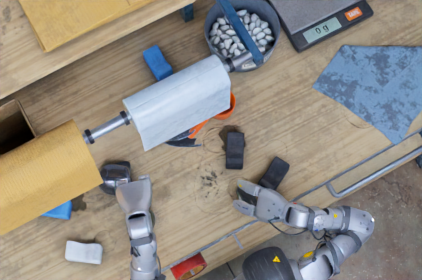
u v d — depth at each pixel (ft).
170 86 6.790
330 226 7.409
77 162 6.657
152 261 6.898
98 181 7.168
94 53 8.749
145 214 6.790
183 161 8.370
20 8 6.146
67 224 8.193
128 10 6.071
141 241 6.729
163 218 8.196
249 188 7.625
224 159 8.369
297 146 8.396
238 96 8.570
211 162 8.362
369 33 8.765
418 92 8.546
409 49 8.629
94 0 6.034
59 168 6.620
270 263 6.588
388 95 8.543
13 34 6.081
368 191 11.217
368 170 10.563
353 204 11.166
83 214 8.222
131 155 8.399
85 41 6.049
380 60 8.651
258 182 8.128
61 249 8.117
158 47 8.580
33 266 8.068
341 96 8.547
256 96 8.567
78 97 8.601
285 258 6.678
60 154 6.595
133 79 8.649
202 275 10.914
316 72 8.637
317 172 8.309
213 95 6.942
